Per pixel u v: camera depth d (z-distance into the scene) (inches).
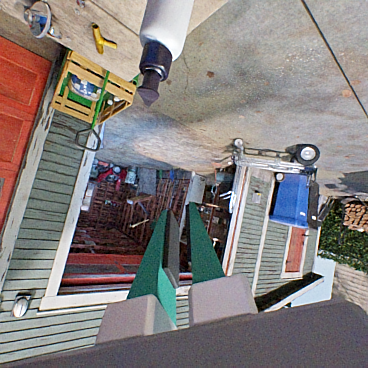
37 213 73.21
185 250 222.38
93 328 86.87
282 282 182.56
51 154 74.71
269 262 167.83
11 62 70.66
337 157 106.55
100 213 357.10
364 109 64.55
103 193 361.91
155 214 285.63
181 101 85.34
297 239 195.64
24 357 73.41
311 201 156.86
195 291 2.01
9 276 69.62
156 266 2.61
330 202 228.97
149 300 2.11
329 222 227.27
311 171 104.83
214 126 102.67
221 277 2.11
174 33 7.02
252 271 154.68
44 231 74.67
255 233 154.28
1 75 69.33
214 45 52.97
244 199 142.22
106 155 269.44
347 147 92.86
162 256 2.82
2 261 67.46
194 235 2.88
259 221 156.05
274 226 170.00
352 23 40.18
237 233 139.68
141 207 314.25
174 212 251.23
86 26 13.19
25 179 69.90
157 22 6.82
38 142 71.46
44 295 75.95
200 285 2.05
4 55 69.15
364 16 38.48
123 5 11.11
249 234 149.38
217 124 99.58
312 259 220.04
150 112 103.16
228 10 43.13
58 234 77.44
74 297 80.92
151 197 296.10
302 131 87.53
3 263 67.64
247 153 132.68
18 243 70.52
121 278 99.61
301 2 38.53
